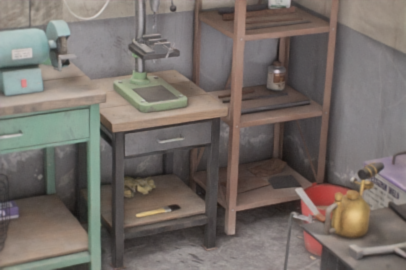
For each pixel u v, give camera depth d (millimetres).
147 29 4489
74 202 4640
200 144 4190
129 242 4443
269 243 4476
